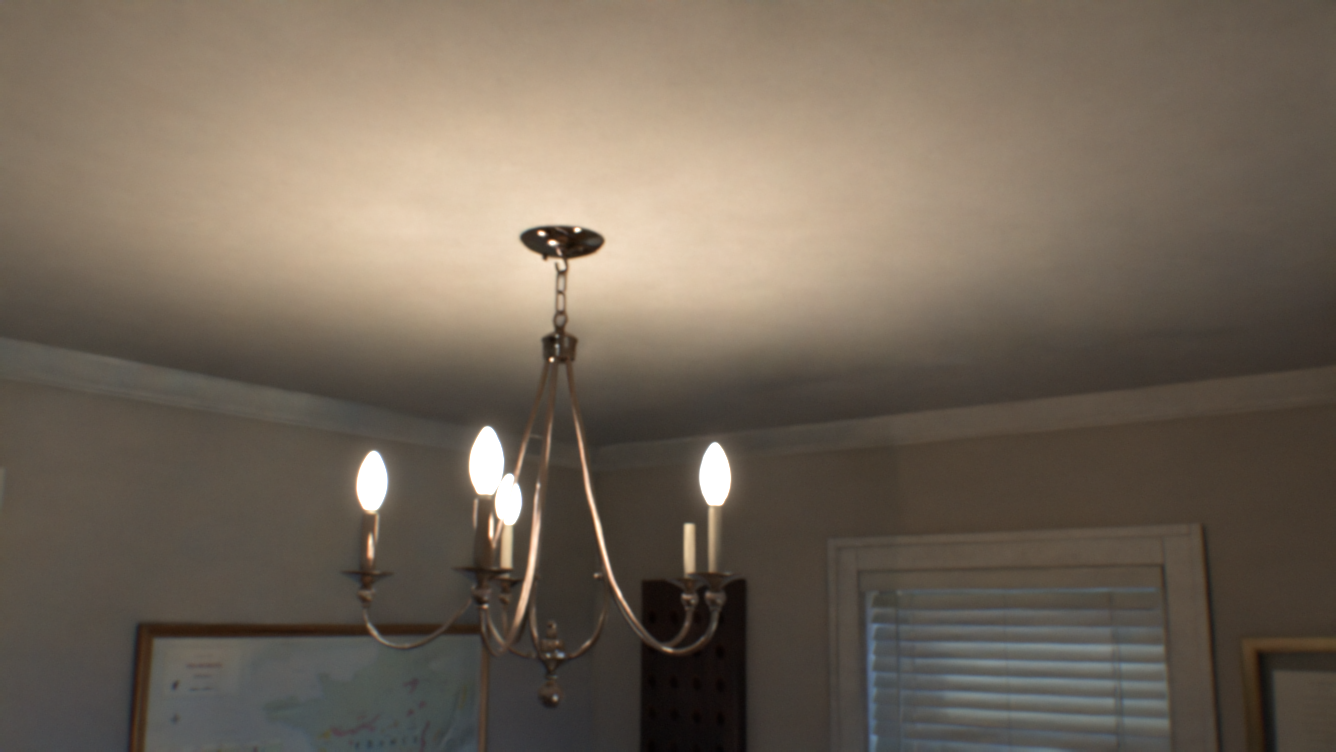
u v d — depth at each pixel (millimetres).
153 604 2553
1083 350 2334
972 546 2979
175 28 1044
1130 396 2751
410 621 3150
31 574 2341
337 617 2955
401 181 1431
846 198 1480
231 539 2735
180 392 2645
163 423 2628
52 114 1229
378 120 1249
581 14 1022
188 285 1904
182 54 1095
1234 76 1121
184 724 2557
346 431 3046
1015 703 2877
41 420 2399
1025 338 2235
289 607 2842
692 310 2046
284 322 2153
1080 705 2776
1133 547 2721
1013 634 2914
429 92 1180
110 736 2432
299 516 2900
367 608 1518
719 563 1417
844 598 3189
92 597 2441
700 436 3542
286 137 1295
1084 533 2793
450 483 3334
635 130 1274
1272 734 2474
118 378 2518
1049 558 2845
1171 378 2610
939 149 1317
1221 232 1592
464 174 1407
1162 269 1771
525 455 3586
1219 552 2612
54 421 2421
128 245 1689
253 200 1499
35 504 2367
